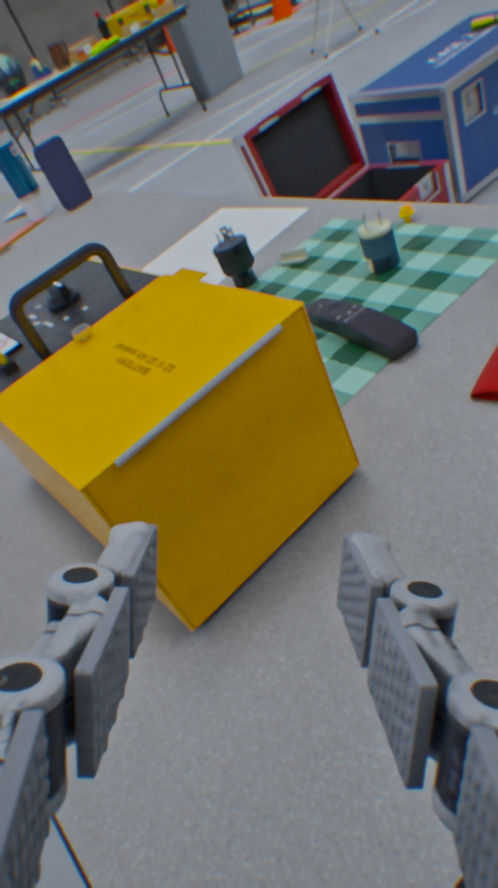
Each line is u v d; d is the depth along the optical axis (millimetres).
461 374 553
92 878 359
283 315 408
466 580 406
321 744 365
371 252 717
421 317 637
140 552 164
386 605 143
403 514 465
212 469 408
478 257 679
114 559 157
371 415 559
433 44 2536
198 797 370
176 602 428
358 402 579
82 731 116
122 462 358
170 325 460
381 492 488
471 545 424
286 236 916
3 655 514
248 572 464
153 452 374
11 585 575
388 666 134
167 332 453
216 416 396
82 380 449
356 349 638
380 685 140
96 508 362
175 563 415
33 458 463
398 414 546
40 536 613
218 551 437
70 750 425
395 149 2453
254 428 420
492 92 2236
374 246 710
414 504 468
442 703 123
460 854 102
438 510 455
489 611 385
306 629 425
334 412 465
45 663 113
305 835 334
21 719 99
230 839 346
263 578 471
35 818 96
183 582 426
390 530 458
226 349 403
